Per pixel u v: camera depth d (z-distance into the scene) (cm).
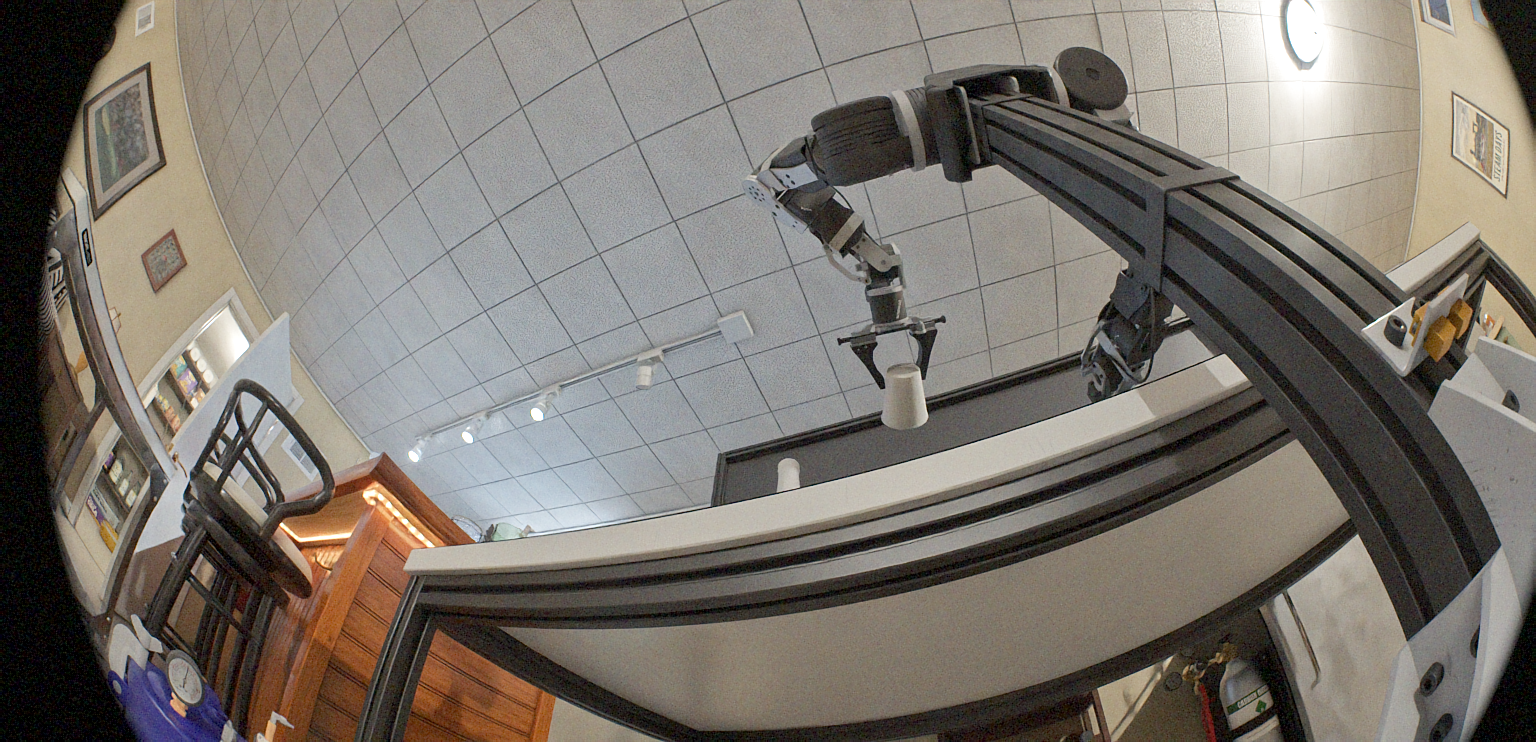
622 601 33.1
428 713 58.1
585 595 34.5
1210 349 114.1
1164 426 28.2
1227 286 16.0
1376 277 9.1
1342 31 82.7
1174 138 139.3
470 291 175.8
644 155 149.0
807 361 200.9
